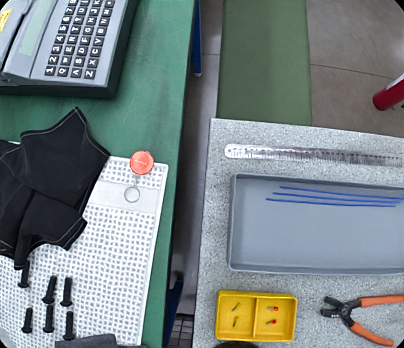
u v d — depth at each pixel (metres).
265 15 1.310
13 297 0.343
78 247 0.353
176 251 1.147
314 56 1.276
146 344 0.335
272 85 1.248
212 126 0.399
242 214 0.375
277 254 0.366
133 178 0.366
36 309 0.340
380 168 0.386
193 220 1.166
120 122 0.382
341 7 1.325
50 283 0.334
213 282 0.366
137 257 0.351
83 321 0.338
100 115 0.384
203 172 1.197
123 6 0.354
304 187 0.380
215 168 0.390
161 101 0.385
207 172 0.389
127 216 0.359
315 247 0.367
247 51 1.277
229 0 1.327
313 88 1.249
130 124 0.381
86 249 0.353
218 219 0.379
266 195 0.379
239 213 0.376
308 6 1.324
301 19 1.305
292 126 0.397
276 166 0.389
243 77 1.257
